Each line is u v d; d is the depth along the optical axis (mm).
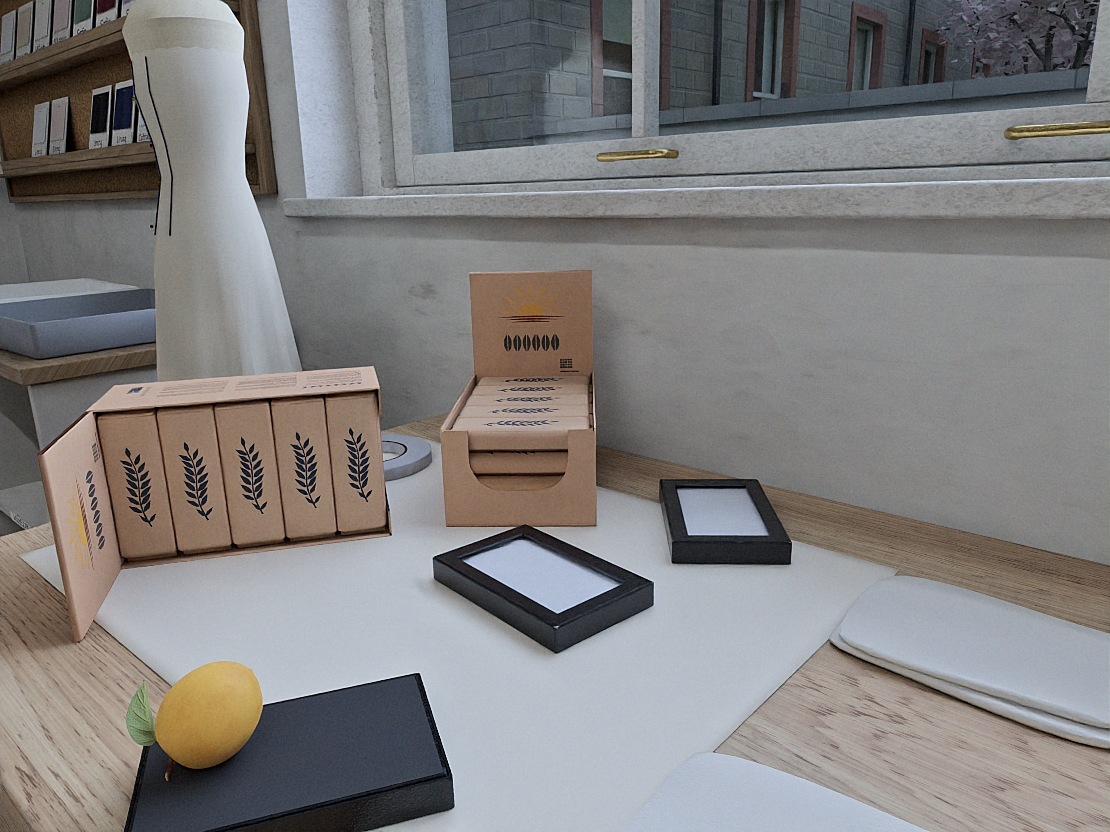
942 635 493
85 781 403
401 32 1187
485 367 874
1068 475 621
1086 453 610
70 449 545
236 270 928
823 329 726
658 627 531
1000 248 619
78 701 468
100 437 608
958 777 391
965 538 654
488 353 870
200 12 864
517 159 1089
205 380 690
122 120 1518
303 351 1323
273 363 969
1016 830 358
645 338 859
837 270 706
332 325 1250
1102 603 548
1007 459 647
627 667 487
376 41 1205
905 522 688
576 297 850
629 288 859
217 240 919
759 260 753
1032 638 486
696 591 577
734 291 777
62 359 1092
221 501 642
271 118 1240
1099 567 599
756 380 782
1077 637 487
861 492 735
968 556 622
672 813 358
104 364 1105
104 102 1573
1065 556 618
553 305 853
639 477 811
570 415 716
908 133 759
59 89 1732
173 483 629
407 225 1080
